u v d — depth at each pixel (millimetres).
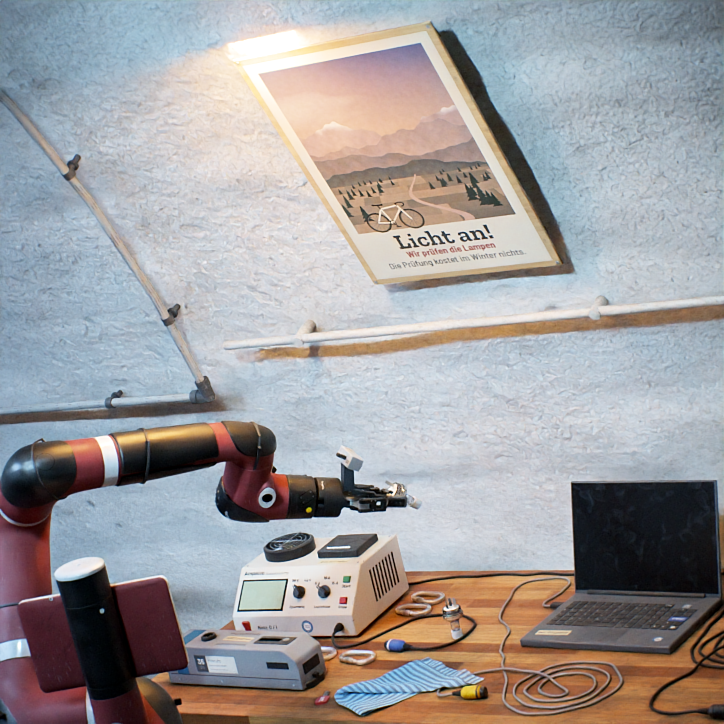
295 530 4462
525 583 3992
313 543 4094
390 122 3503
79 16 3604
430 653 3742
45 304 4383
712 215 3442
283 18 3440
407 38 3332
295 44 3486
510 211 3570
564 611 3745
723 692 3268
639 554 3741
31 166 4051
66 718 3155
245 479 3438
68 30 3646
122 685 3074
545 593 3912
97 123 3869
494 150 3465
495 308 3812
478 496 4144
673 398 3766
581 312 3663
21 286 4371
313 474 4360
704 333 3642
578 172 3504
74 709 3156
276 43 3498
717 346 3648
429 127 3478
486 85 3420
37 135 3860
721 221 3443
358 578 3925
